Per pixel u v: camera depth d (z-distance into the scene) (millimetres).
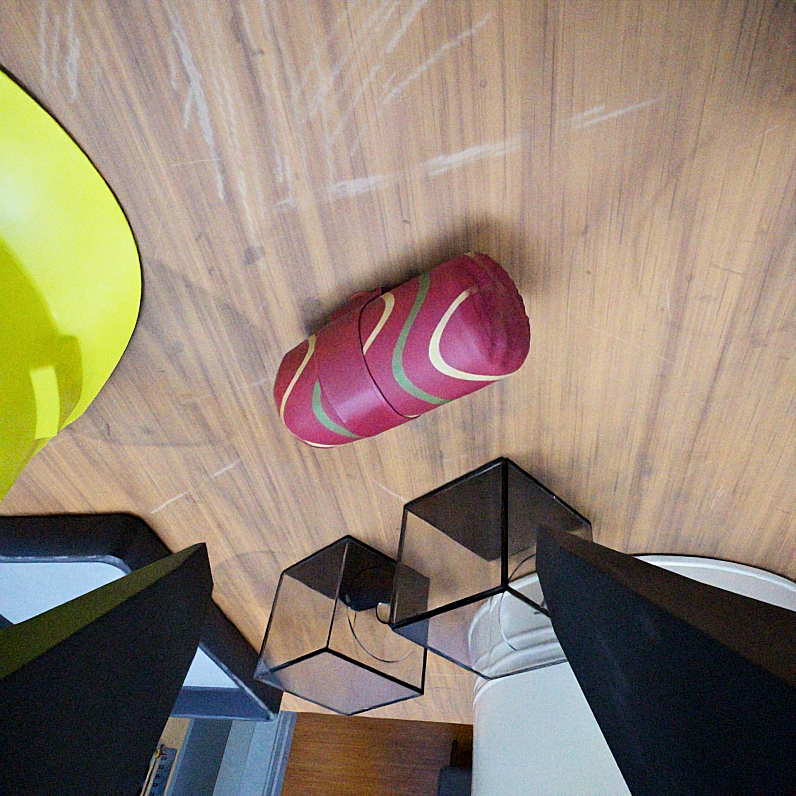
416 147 220
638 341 271
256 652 567
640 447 318
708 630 70
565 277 252
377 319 231
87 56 210
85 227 249
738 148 209
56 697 75
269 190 239
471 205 234
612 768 318
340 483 369
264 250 258
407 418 241
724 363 274
